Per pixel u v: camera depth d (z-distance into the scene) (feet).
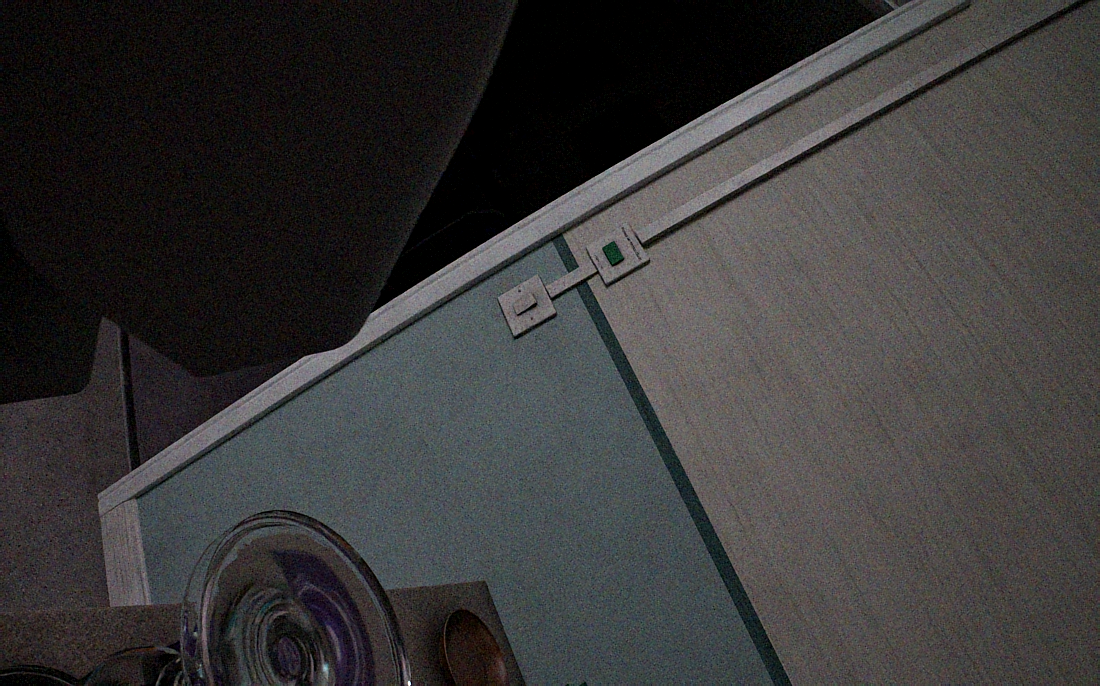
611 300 3.395
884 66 3.255
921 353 2.772
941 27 3.205
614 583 2.943
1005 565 2.394
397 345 3.786
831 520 2.700
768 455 2.883
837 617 2.567
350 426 3.731
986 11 3.139
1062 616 2.260
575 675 2.866
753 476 2.878
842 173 3.161
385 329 3.785
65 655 1.144
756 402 2.975
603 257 3.456
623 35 12.192
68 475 4.162
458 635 2.609
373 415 3.696
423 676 2.249
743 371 3.041
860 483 2.703
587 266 3.476
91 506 4.218
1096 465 2.375
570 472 3.186
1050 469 2.437
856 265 2.998
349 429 3.727
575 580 3.009
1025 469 2.473
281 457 3.848
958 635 2.378
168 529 4.022
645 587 2.889
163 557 3.966
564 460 3.216
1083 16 2.938
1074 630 2.229
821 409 2.860
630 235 3.440
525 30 13.165
